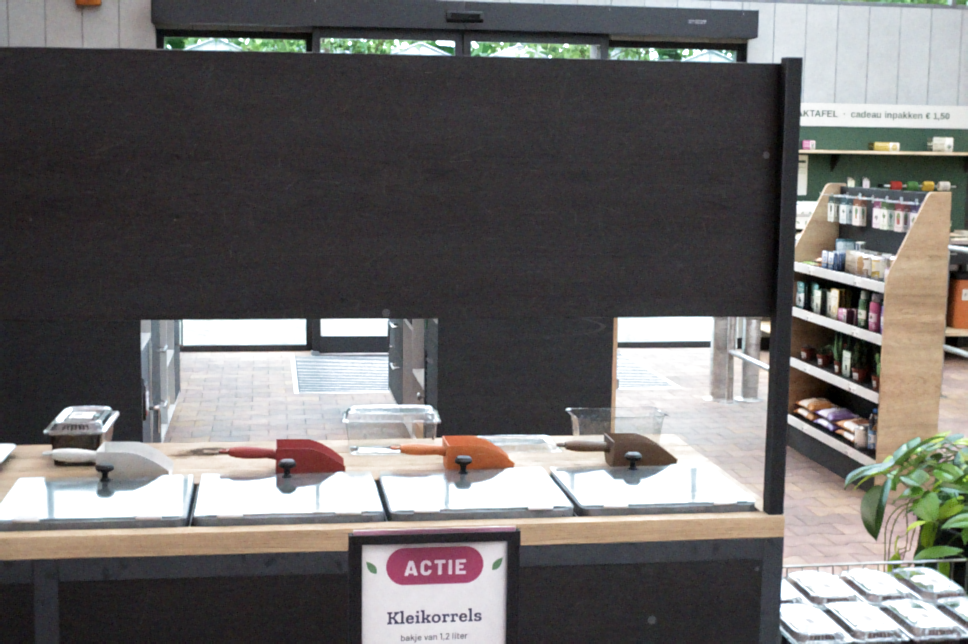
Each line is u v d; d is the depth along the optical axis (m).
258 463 2.814
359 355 10.078
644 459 2.815
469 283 2.367
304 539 2.346
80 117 2.235
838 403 7.186
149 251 2.280
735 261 2.432
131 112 2.246
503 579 1.820
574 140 2.361
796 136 2.388
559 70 2.342
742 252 2.432
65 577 2.294
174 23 9.644
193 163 2.272
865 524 3.415
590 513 2.457
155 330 6.262
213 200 2.284
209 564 2.327
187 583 2.327
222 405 8.145
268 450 2.729
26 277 2.255
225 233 2.294
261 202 2.296
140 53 2.236
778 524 2.472
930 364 6.124
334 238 2.322
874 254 6.335
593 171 2.373
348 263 2.331
